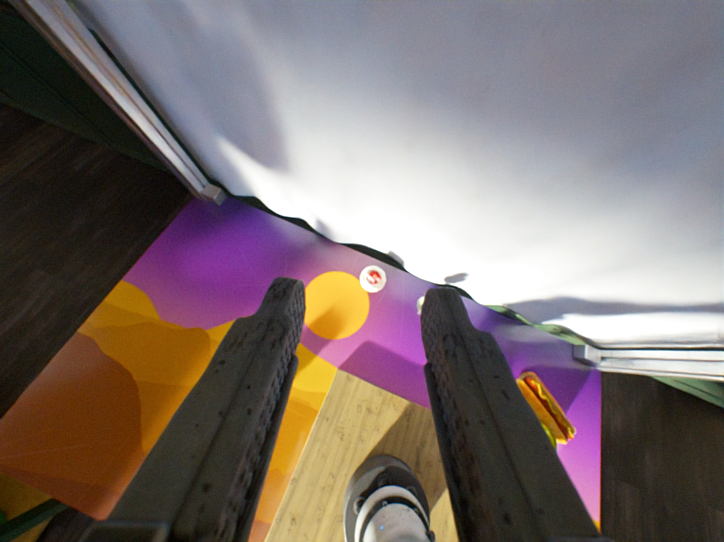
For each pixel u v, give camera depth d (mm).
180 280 570
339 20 214
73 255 1230
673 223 261
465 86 233
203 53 305
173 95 401
